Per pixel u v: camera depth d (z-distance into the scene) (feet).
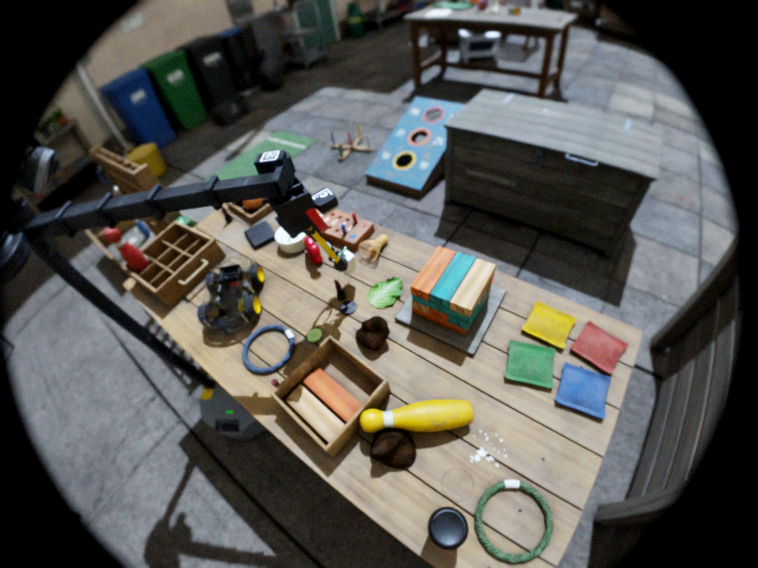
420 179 7.602
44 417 5.368
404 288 3.040
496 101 6.324
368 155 9.262
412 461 2.099
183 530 4.022
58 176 10.410
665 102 9.557
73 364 6.096
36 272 8.499
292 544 3.821
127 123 11.273
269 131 11.389
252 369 2.687
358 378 2.525
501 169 5.972
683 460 2.634
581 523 3.478
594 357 2.331
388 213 7.524
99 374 5.855
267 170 1.849
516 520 1.816
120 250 3.225
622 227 5.221
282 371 2.685
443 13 9.868
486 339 2.601
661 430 3.480
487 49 12.664
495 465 2.034
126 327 3.344
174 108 11.932
